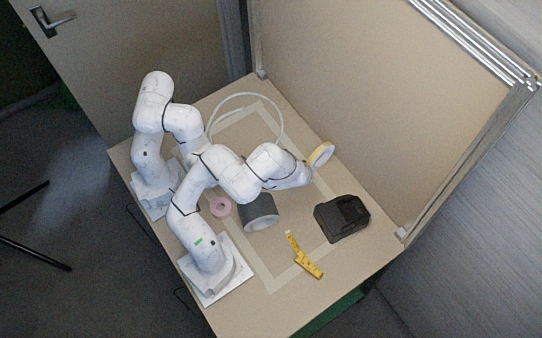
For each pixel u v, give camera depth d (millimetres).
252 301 1323
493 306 1335
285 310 1311
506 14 790
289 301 1323
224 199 1453
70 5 1718
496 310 1332
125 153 1565
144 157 1239
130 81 2197
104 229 2361
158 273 2249
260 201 1352
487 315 1394
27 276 2243
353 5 1014
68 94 2612
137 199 1481
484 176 1066
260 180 1042
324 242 1409
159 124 1075
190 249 1122
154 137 1268
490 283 1285
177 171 1436
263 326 1290
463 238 1287
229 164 1058
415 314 1931
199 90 2563
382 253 1392
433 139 1025
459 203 1215
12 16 2324
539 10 733
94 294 2200
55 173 2520
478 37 748
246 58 2921
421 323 1924
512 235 1088
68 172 2523
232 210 1462
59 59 1869
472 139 912
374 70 1080
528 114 860
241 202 1053
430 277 1611
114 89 2175
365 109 1215
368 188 1471
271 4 1363
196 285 1263
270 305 1318
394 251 1395
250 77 1725
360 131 1307
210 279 1271
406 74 983
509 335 1341
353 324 2131
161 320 2141
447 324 1693
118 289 2212
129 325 2131
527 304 1180
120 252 2301
